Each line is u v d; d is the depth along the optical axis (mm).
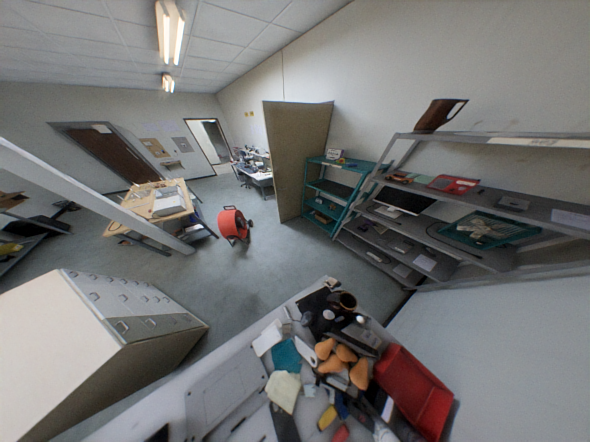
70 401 528
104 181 3643
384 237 1552
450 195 820
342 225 1720
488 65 697
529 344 505
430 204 1013
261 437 472
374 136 1268
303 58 1376
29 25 1049
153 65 1792
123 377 690
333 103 1385
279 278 1658
